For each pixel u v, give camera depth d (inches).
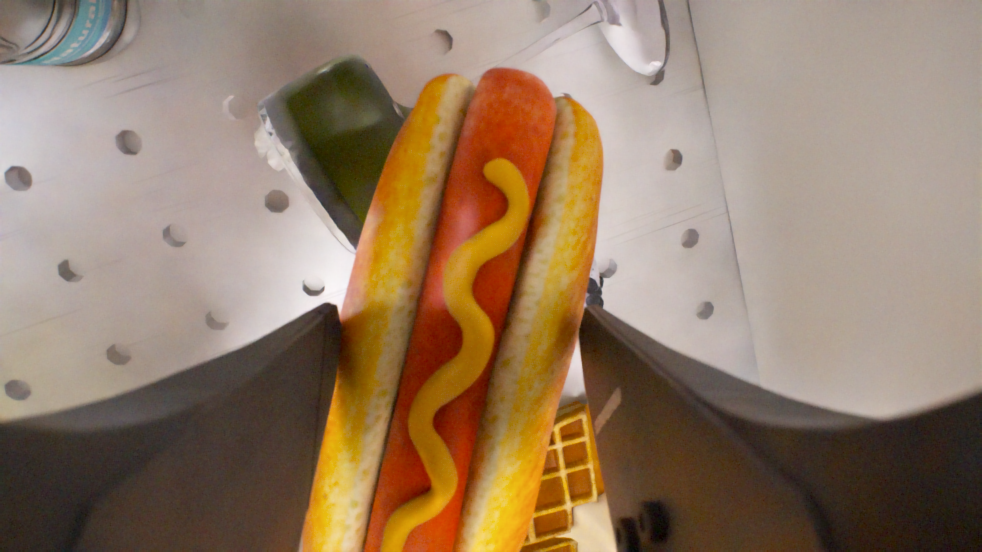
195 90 12.26
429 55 12.89
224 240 13.15
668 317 15.66
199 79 12.22
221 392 3.18
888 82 9.06
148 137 12.33
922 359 10.38
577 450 15.70
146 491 2.43
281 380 4.00
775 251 13.66
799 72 10.86
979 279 8.72
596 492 15.92
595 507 15.91
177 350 13.60
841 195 10.92
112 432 2.25
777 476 2.41
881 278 10.66
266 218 13.18
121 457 2.31
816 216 11.82
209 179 12.76
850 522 2.04
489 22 12.93
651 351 4.08
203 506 2.95
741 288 15.82
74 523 2.06
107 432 2.22
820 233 11.88
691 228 15.09
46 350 13.09
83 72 11.82
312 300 13.85
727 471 2.83
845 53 9.67
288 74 12.49
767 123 12.30
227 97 12.40
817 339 13.26
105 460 2.21
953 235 8.89
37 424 2.36
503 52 13.15
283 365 4.02
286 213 13.23
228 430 3.20
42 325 12.94
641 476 4.08
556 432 15.18
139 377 13.61
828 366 13.21
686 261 15.32
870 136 9.77
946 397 10.15
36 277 12.66
